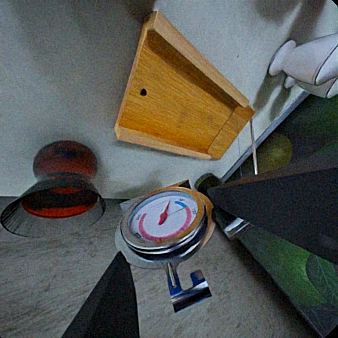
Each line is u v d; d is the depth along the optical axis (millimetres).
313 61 179
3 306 166
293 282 304
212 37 163
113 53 135
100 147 190
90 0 111
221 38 168
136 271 261
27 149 155
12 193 180
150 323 216
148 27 119
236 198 68
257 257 356
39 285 190
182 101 181
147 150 228
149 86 152
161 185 308
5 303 168
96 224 294
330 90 217
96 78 141
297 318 386
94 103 154
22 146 152
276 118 339
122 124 167
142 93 165
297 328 359
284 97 297
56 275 204
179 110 188
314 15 205
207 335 244
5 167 158
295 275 304
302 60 189
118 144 199
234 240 526
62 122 152
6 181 168
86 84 140
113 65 140
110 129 180
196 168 325
